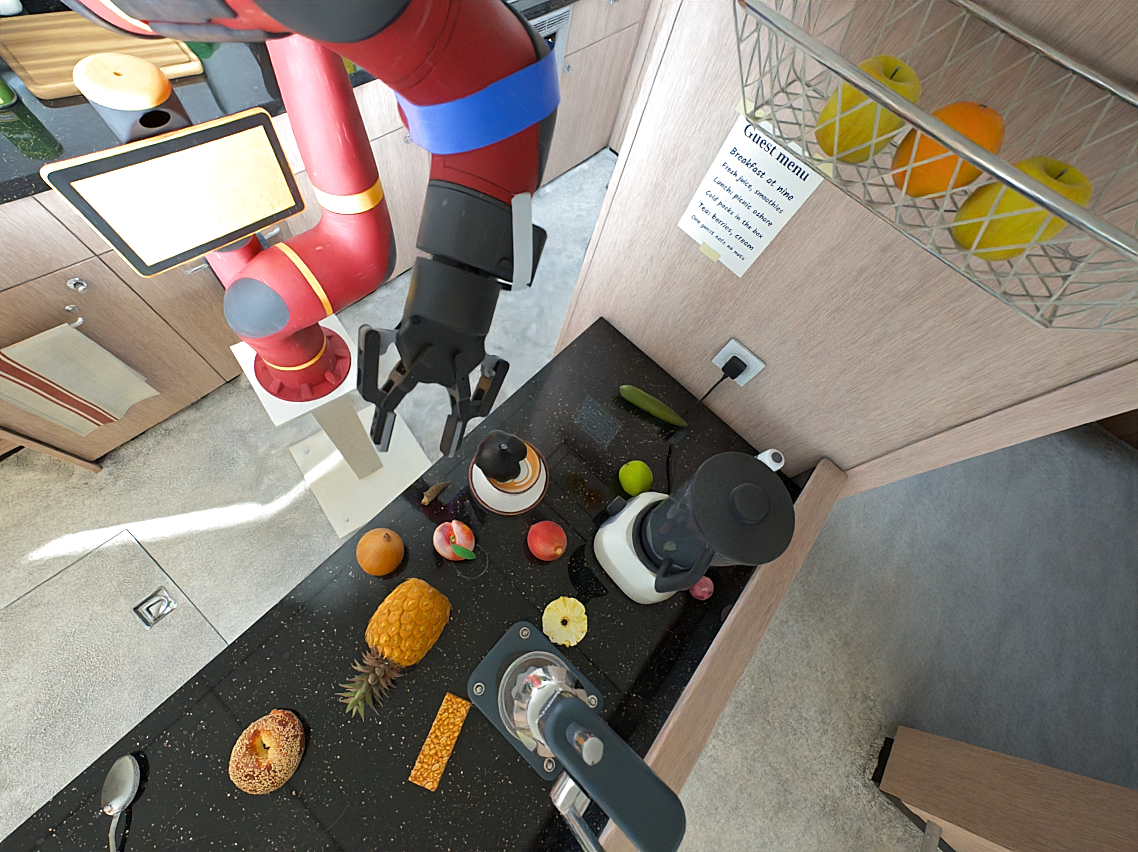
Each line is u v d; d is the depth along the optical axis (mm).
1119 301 352
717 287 830
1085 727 1885
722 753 1576
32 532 1453
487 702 718
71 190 533
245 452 1664
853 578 1947
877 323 681
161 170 576
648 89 689
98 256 1155
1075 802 1186
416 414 1855
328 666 711
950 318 615
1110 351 539
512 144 329
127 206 578
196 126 575
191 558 1499
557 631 794
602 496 916
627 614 832
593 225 2499
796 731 1653
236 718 666
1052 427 619
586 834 350
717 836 1479
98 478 1538
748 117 458
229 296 732
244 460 1653
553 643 788
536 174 361
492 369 432
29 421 1290
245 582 1501
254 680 687
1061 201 323
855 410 801
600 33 1995
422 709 712
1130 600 2181
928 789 1448
